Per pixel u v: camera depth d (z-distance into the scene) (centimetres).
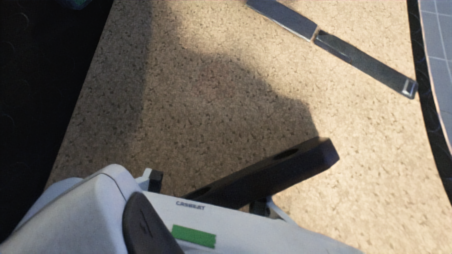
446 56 123.7
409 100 28.0
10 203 24.1
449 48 125.2
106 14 30.7
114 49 29.0
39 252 7.8
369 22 31.1
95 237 7.6
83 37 29.6
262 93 27.7
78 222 7.8
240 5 31.4
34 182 24.5
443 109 115.3
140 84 27.7
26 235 8.2
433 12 131.7
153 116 26.6
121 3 31.0
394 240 24.0
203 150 25.6
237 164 25.2
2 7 30.7
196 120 26.6
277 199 24.3
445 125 113.1
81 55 28.9
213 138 26.0
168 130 26.1
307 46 29.7
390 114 27.4
